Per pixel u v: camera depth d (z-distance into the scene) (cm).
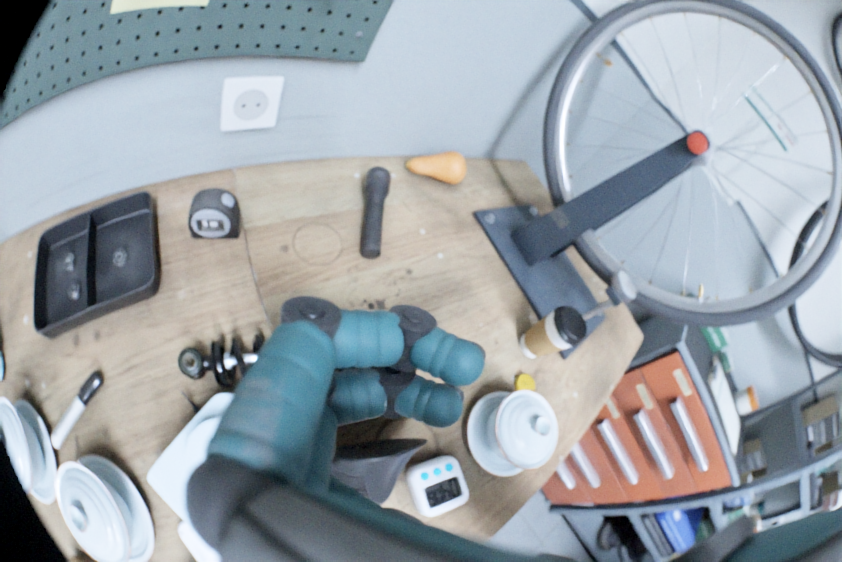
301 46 26.2
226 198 27.7
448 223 56.3
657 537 78.4
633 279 50.5
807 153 53.3
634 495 83.5
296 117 37.4
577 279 68.7
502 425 32.5
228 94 25.8
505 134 73.0
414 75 42.9
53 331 9.1
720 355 85.7
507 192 74.2
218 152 32.7
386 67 38.6
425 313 7.6
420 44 37.6
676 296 45.6
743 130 70.5
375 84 40.5
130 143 19.8
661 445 74.8
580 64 46.2
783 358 71.7
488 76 51.1
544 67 55.2
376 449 26.5
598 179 118.3
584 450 97.5
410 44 36.8
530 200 78.7
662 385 73.1
